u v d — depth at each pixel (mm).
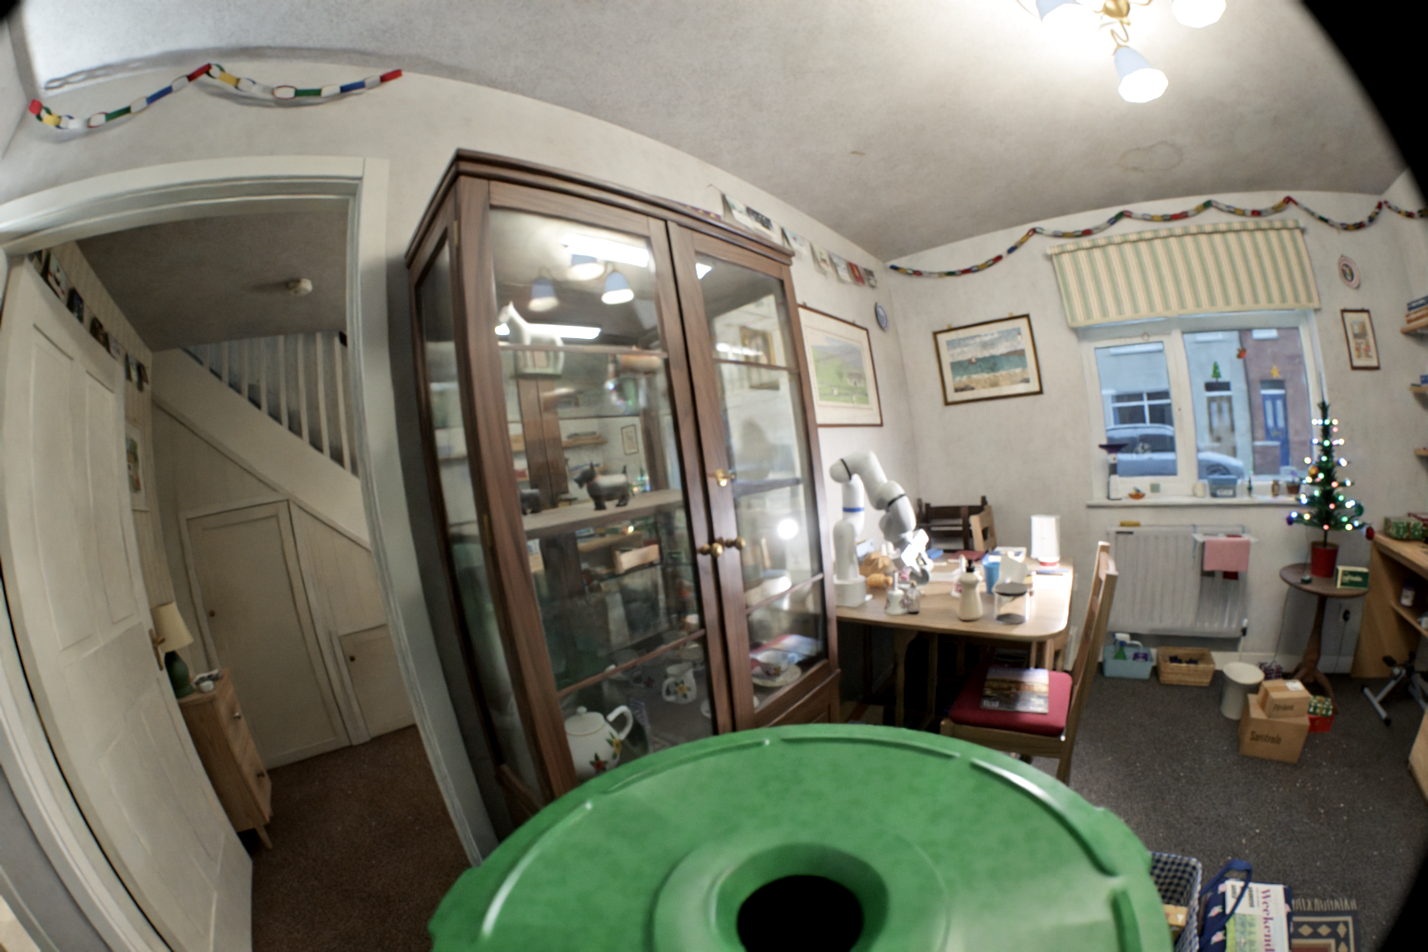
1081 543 1901
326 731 2178
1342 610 652
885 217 1844
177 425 1644
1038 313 1835
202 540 1770
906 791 460
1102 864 246
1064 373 1813
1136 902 192
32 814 253
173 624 1180
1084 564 1900
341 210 792
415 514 864
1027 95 821
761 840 422
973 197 1559
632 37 782
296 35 465
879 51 799
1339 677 620
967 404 2267
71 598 577
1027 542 2140
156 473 1580
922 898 296
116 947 292
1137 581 1608
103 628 713
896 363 2422
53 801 319
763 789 526
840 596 1506
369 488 822
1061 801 352
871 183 1547
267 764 1918
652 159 1248
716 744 647
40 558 464
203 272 1165
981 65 755
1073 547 1939
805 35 775
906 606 1338
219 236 1026
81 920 257
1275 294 754
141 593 1022
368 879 1248
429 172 820
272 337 2571
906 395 2501
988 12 542
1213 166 687
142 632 968
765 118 1158
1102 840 276
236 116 498
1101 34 434
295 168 614
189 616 1706
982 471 2278
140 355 1339
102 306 876
